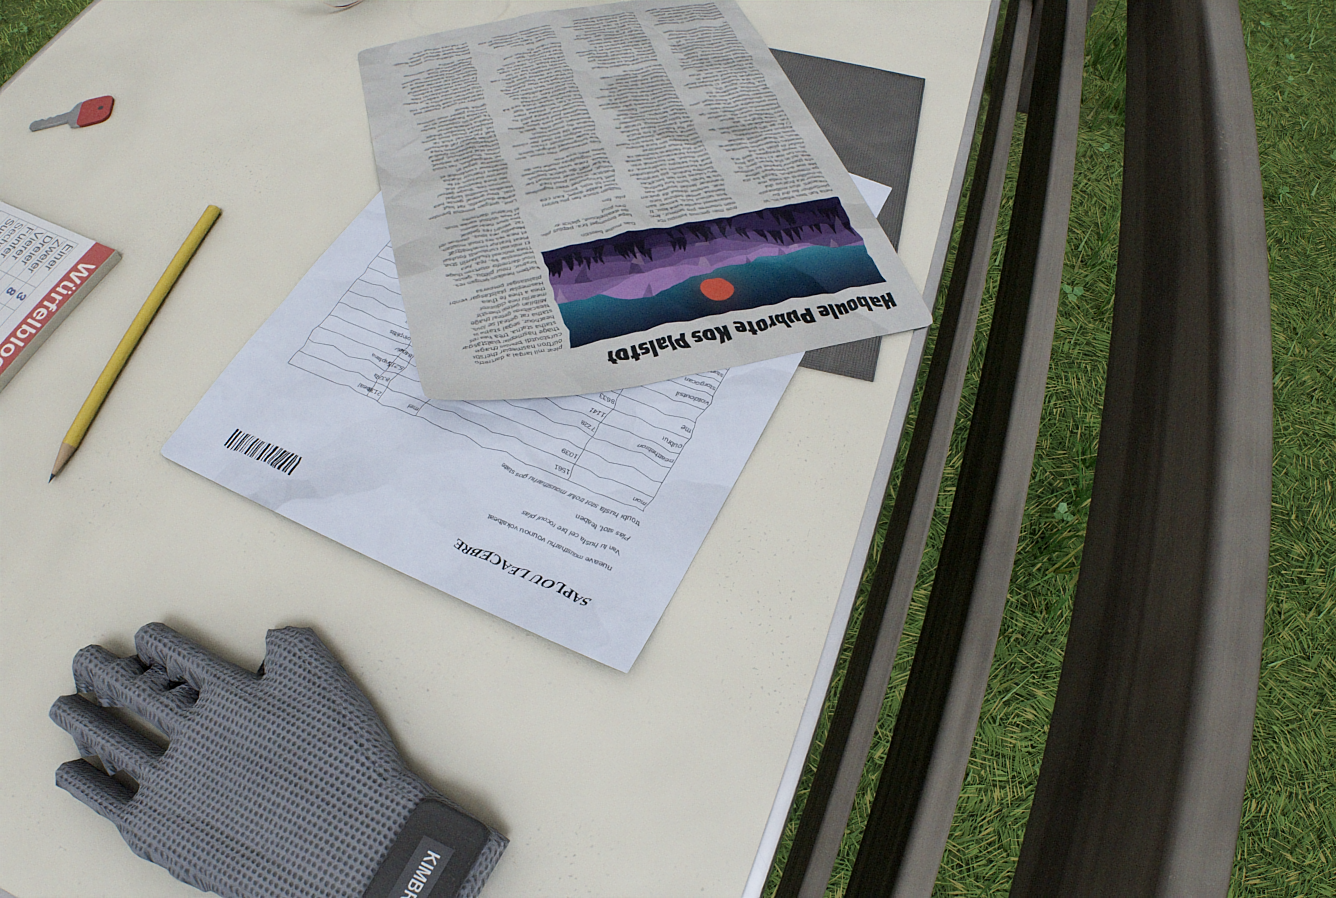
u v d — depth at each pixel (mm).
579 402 369
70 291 385
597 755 307
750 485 356
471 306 388
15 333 373
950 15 503
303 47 476
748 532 347
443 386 356
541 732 310
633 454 359
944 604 599
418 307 388
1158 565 291
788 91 459
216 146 438
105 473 350
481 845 272
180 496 347
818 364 380
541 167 427
